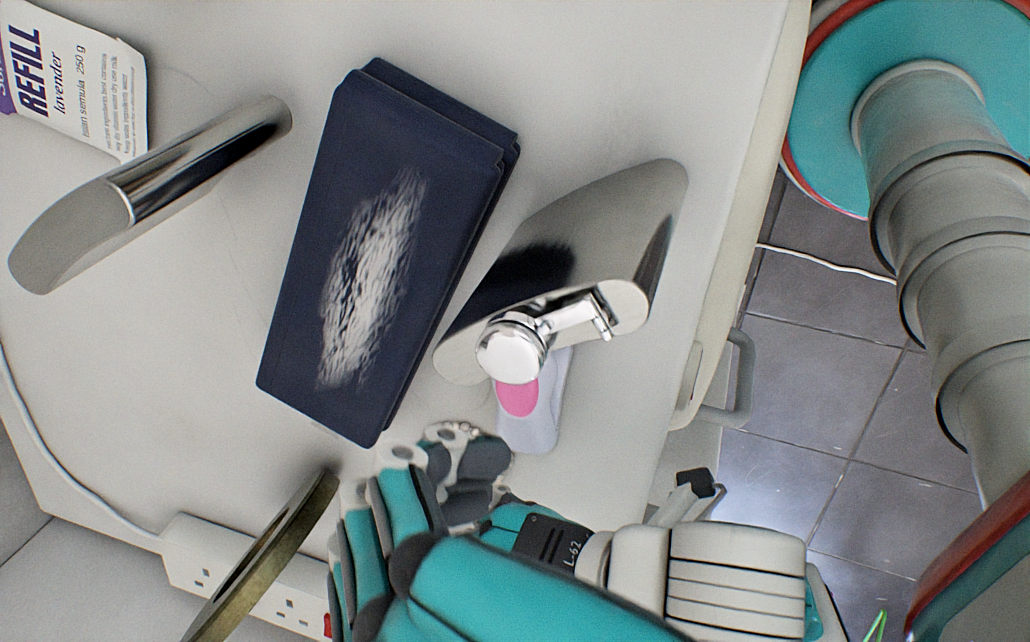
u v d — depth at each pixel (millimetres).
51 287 329
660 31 315
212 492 627
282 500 599
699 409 802
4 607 728
